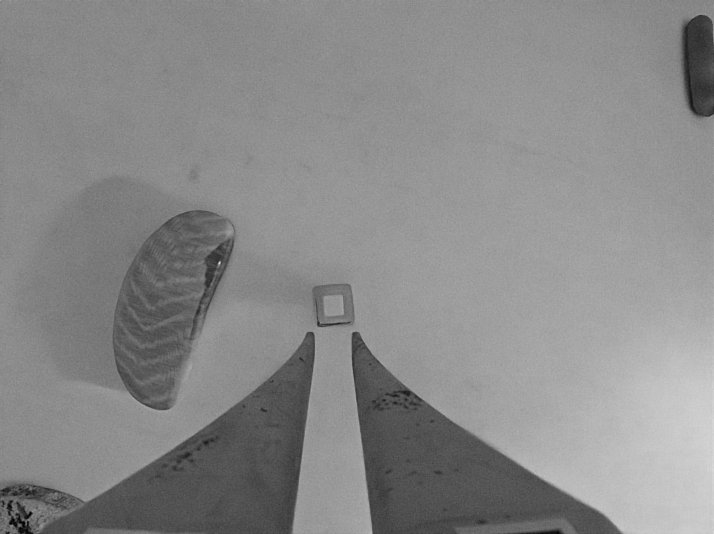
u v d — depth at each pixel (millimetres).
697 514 301
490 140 284
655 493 297
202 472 72
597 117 291
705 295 300
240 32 269
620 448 294
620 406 293
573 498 67
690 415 299
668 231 296
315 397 274
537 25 287
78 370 260
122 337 245
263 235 271
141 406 264
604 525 59
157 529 57
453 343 282
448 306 282
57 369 259
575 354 290
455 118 282
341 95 275
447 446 83
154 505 62
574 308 290
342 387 276
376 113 277
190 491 66
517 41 286
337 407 275
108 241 262
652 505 297
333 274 275
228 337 269
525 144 286
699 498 301
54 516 240
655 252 295
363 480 277
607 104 292
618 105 293
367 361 139
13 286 256
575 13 290
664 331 296
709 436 301
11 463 256
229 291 269
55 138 259
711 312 300
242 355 270
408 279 279
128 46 262
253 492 68
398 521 63
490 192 284
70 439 260
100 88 261
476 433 284
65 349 260
